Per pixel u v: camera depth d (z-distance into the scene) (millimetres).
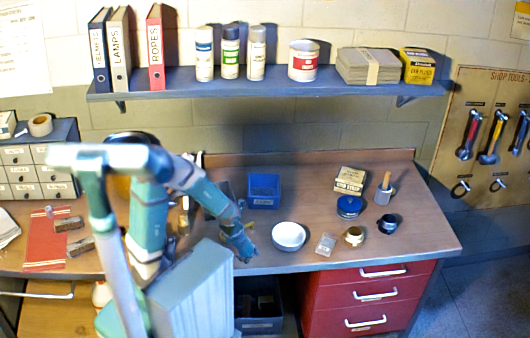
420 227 1809
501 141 2195
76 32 1637
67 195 1823
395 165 2155
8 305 2105
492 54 1908
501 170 2319
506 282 2680
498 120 2063
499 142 2197
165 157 1032
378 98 1984
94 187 752
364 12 1740
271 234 1752
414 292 1898
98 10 1601
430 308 2536
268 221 1810
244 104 1927
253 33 1582
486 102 2037
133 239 1123
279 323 2098
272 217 1830
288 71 1725
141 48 1720
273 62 1829
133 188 1068
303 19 1735
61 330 2063
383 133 2103
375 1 1716
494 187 2390
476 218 2556
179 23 1682
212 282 1110
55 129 1739
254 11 1691
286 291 2388
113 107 1855
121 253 867
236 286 2354
